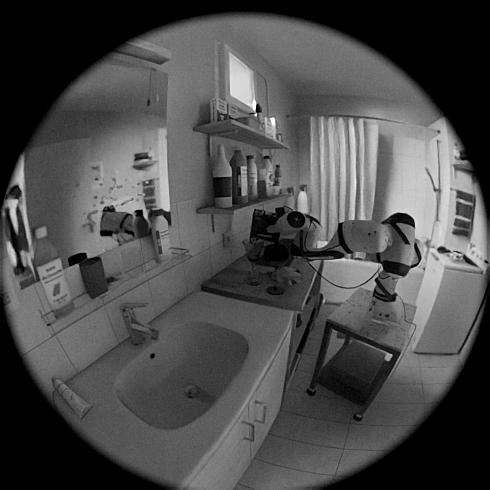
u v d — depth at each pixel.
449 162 1.177
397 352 0.717
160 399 0.553
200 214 0.971
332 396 1.182
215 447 0.316
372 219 2.381
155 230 0.652
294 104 2.219
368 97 1.825
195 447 0.310
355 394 0.959
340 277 2.108
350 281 2.069
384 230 0.569
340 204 2.060
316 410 1.096
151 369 0.617
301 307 0.831
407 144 1.829
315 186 2.044
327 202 2.055
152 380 0.606
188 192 0.874
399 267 0.555
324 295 2.249
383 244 0.572
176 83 0.651
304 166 2.556
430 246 1.700
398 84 1.241
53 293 0.346
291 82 1.838
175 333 0.724
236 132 0.910
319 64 1.322
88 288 0.450
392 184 2.114
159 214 0.651
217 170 0.868
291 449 0.842
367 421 0.909
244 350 0.687
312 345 1.717
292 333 0.895
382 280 0.891
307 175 2.580
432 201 1.730
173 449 0.297
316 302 1.804
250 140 1.139
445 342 1.158
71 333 0.453
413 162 1.873
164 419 0.478
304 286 0.978
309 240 0.852
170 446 0.303
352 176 1.858
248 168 1.091
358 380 0.974
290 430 0.977
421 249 0.579
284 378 0.925
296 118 2.329
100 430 0.294
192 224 0.930
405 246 0.546
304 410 1.112
